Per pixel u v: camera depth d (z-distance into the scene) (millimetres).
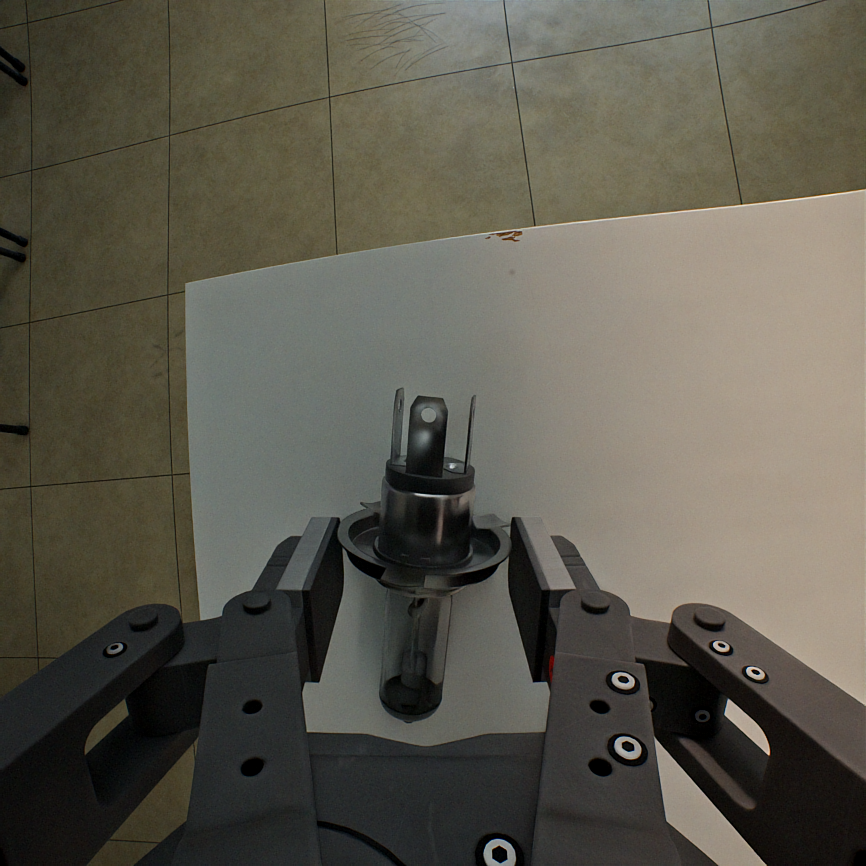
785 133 1025
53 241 1322
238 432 161
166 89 1292
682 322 141
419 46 1177
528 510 145
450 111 1153
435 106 1160
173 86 1289
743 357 138
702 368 139
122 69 1321
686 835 132
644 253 144
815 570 131
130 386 1248
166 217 1263
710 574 136
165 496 1212
